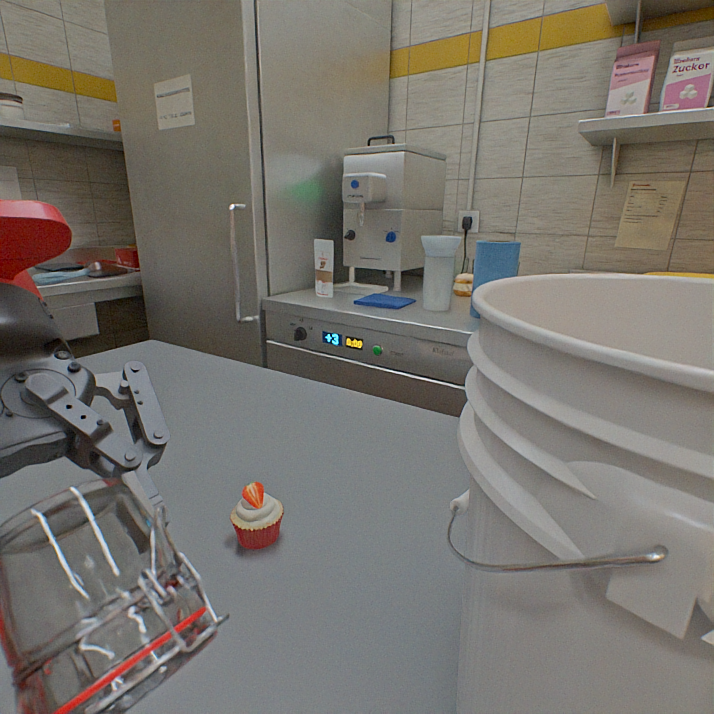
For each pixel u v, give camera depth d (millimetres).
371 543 571
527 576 228
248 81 1226
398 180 1428
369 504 647
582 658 207
